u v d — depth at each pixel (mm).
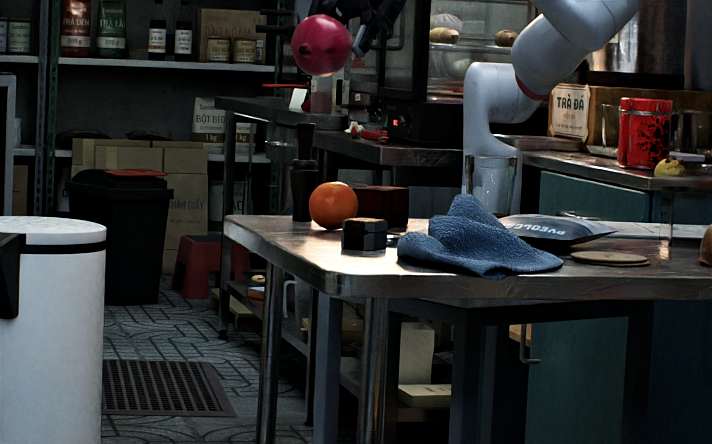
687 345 2964
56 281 3652
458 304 2577
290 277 5600
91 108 8242
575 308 2690
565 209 3273
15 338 3644
